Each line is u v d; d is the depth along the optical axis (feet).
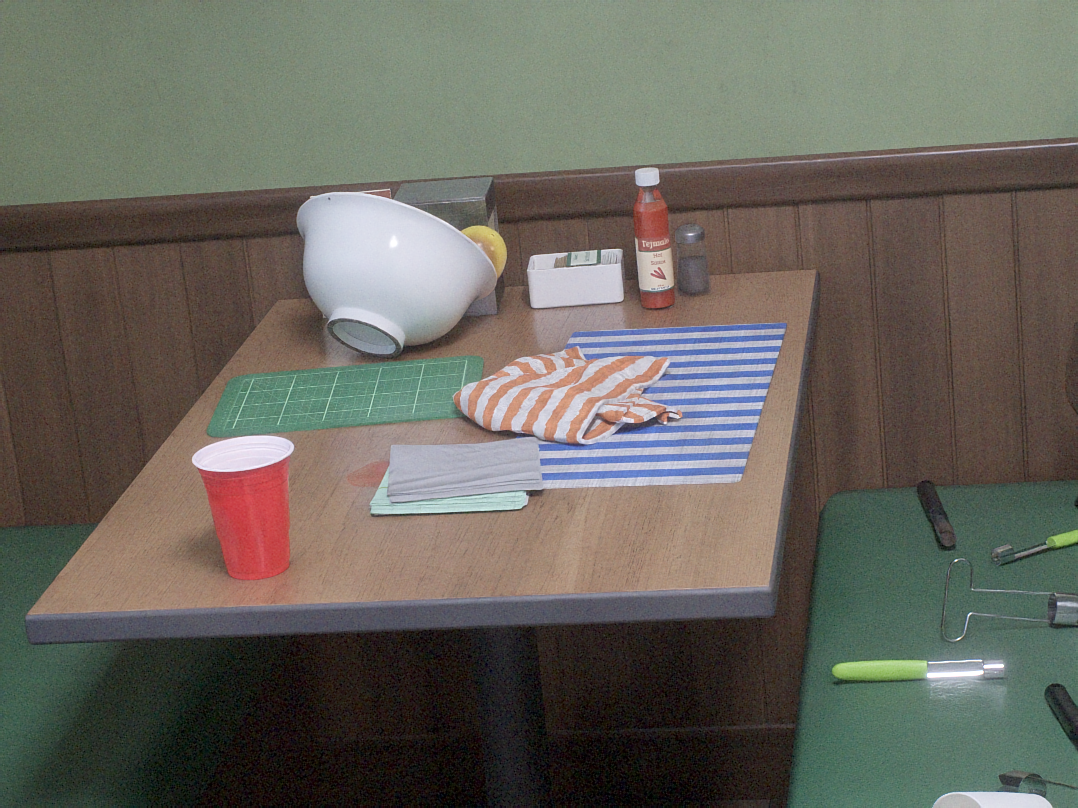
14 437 11.979
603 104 11.154
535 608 8.087
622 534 8.485
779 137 11.096
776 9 10.932
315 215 10.436
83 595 8.443
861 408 11.398
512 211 11.307
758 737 11.932
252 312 11.644
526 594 8.093
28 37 11.403
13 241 11.656
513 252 11.392
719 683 11.886
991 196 11.037
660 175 11.149
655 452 9.172
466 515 8.786
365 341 10.556
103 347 11.784
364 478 9.224
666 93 11.103
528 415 9.454
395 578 8.319
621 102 11.141
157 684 10.088
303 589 8.307
